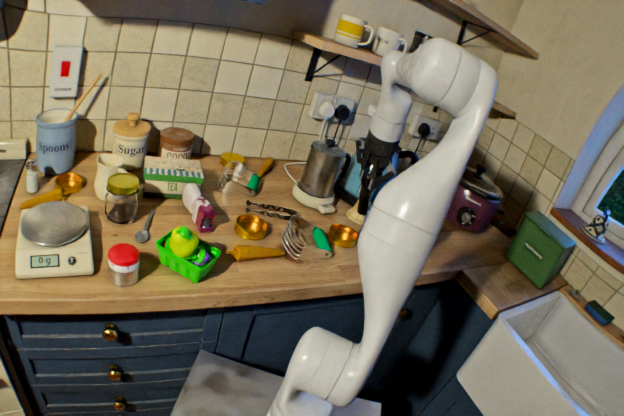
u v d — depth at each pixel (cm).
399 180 46.4
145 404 94.7
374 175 94.4
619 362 96.4
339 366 48.9
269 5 102.6
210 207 88.4
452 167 43.6
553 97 126.4
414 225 44.2
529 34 131.7
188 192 92.2
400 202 44.7
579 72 115.3
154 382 90.1
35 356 70.0
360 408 81.3
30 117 91.2
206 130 119.2
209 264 74.0
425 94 44.2
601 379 100.2
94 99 98.1
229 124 121.2
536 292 109.7
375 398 146.8
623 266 103.5
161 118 110.9
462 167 43.8
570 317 111.5
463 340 110.2
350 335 112.5
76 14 81.4
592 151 123.2
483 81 40.5
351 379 48.2
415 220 44.1
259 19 104.4
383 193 47.0
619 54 105.3
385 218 45.6
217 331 87.2
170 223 89.1
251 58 110.5
